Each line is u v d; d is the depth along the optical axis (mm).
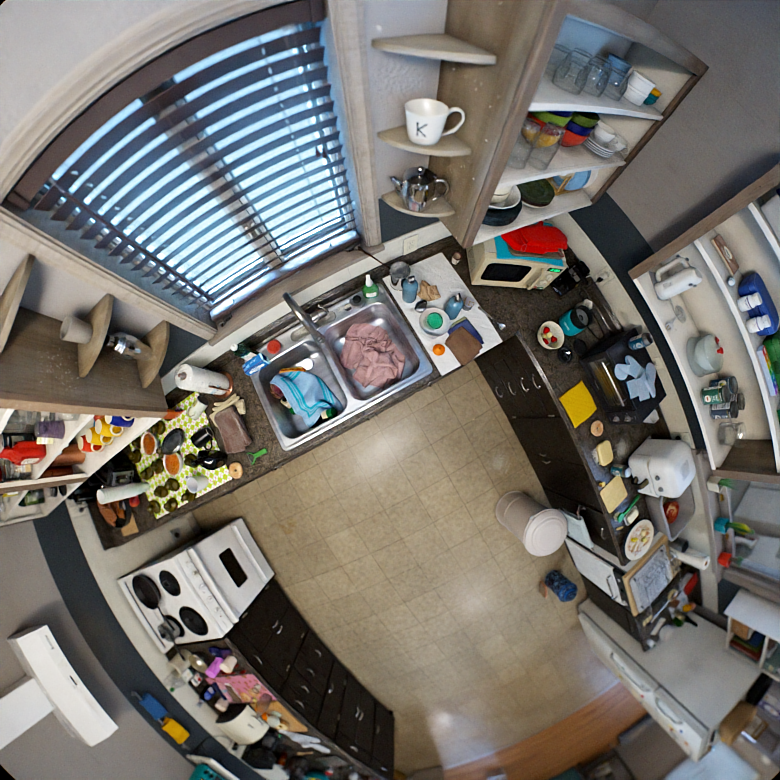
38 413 488
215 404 1172
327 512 1971
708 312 632
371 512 1971
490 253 1006
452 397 2098
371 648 1762
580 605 1743
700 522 904
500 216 787
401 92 423
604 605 1427
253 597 1428
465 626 1792
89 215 309
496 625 1784
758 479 418
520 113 340
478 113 408
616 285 1057
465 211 710
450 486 1996
